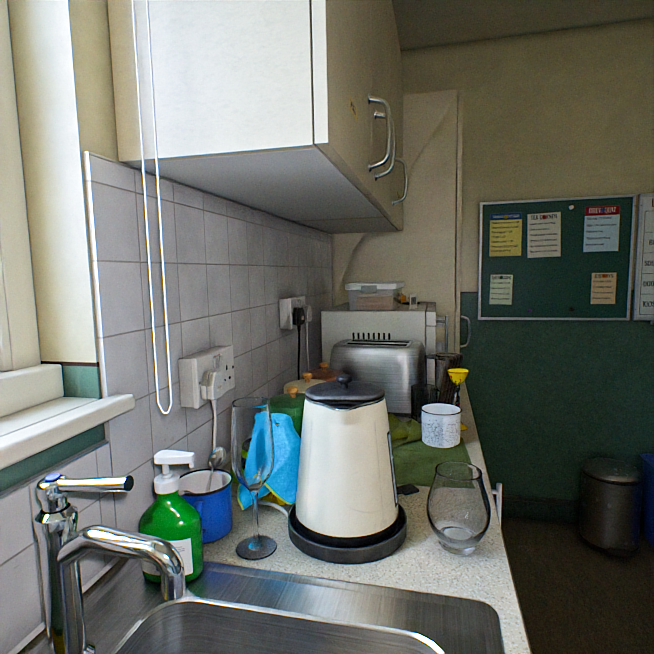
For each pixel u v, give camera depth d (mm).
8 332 573
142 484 687
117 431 632
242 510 766
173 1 594
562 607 1773
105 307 607
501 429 2389
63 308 606
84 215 582
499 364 2353
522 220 2238
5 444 445
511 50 2175
